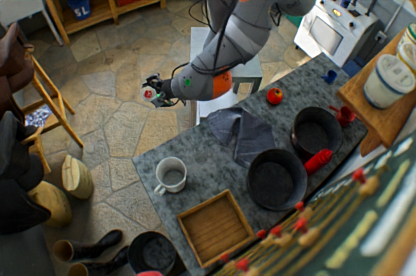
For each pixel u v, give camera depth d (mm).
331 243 219
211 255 630
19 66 998
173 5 2884
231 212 726
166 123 1831
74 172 1289
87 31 2523
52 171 1484
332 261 176
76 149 1623
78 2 2442
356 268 134
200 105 1659
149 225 1324
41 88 1182
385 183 245
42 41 2399
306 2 586
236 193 778
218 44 554
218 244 654
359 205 258
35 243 1039
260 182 801
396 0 1517
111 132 1746
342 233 221
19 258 827
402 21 1533
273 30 2649
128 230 1289
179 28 2592
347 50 1817
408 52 504
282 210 662
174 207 737
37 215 822
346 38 1784
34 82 1132
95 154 1615
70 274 781
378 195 232
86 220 1296
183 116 1881
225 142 898
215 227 691
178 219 654
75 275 822
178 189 736
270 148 894
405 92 424
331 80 1105
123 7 2582
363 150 609
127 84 2061
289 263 255
